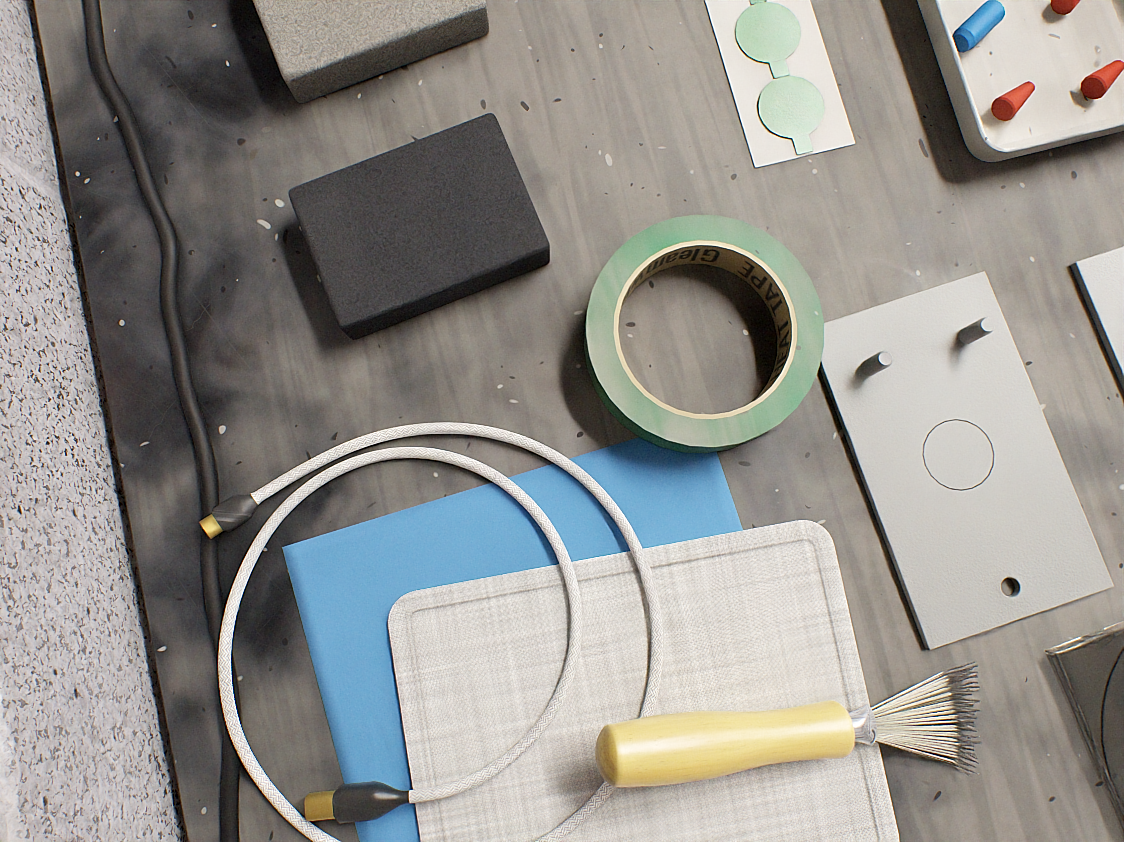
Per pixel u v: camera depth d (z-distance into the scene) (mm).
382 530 384
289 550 382
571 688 372
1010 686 376
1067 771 371
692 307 399
